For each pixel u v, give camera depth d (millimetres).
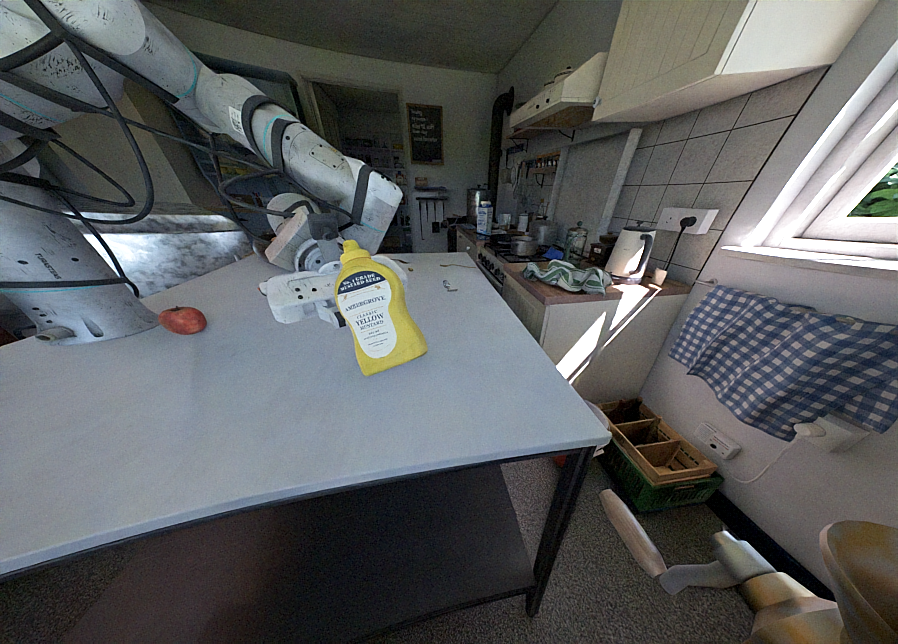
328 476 385
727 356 993
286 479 383
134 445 440
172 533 880
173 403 512
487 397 526
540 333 1099
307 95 2800
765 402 891
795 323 857
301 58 2688
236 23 2492
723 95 965
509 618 868
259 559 810
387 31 2297
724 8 763
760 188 938
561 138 1936
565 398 528
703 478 1106
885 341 738
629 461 1122
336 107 4580
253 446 429
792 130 883
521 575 771
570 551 1009
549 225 1730
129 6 457
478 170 3393
